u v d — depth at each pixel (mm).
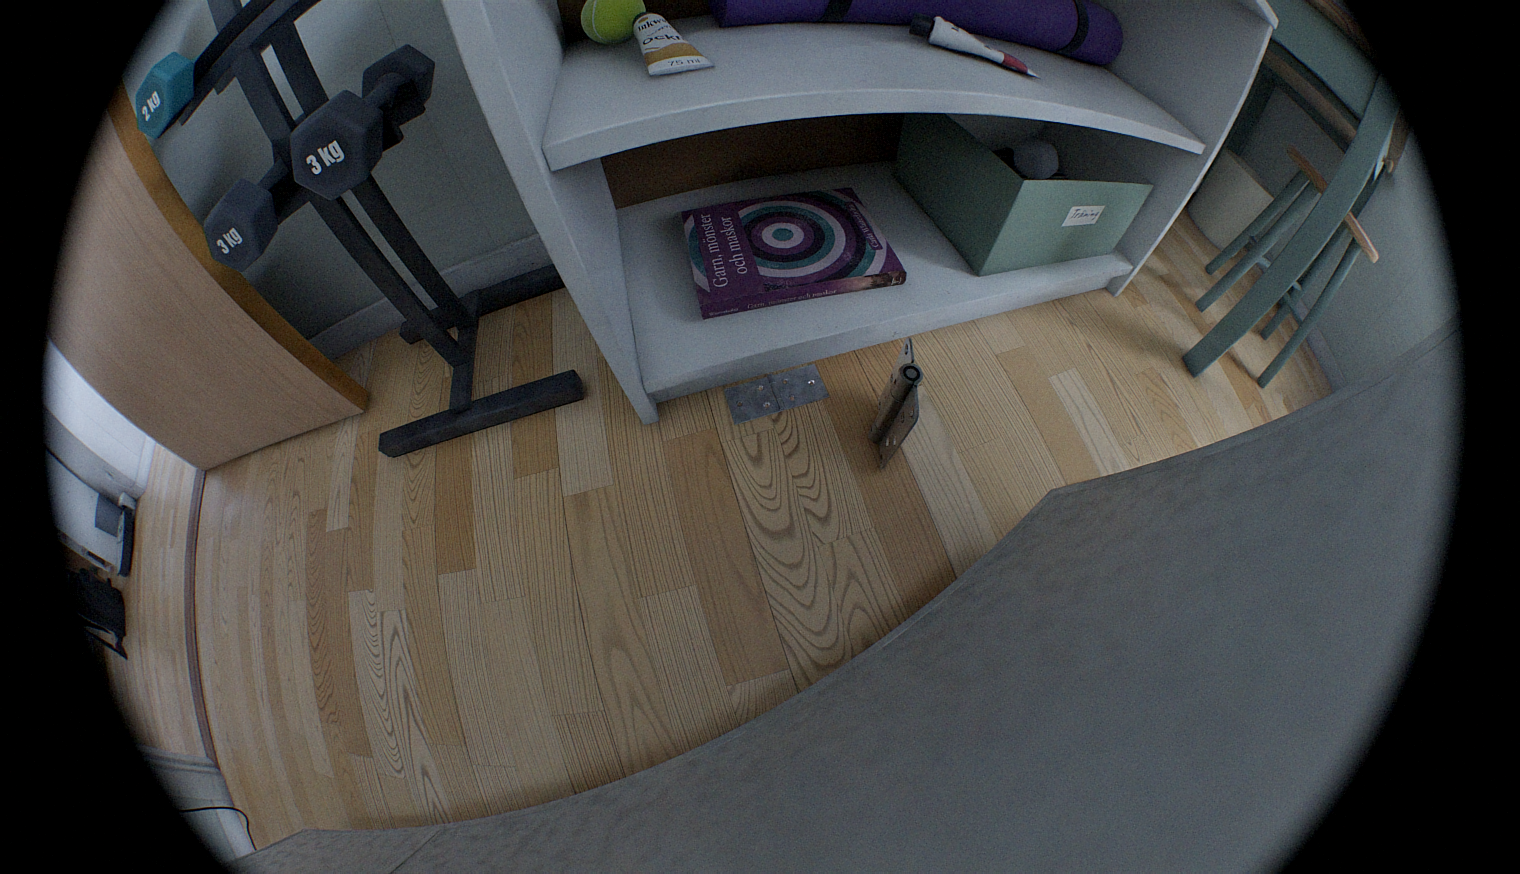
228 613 311
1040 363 534
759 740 253
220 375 306
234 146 198
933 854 86
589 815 209
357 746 271
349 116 167
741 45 290
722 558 428
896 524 439
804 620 394
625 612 400
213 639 267
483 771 294
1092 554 218
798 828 138
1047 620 193
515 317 602
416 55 246
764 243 508
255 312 287
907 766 150
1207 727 53
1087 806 65
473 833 189
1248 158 599
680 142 530
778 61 262
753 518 449
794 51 277
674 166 561
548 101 241
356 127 175
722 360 451
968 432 488
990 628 231
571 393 501
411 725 308
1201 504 156
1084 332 561
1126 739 80
